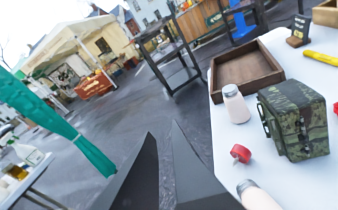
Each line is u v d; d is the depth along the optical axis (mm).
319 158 282
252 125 410
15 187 985
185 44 2083
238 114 415
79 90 6046
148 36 1990
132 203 72
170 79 2749
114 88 5619
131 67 7321
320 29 586
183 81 2365
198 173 53
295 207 249
